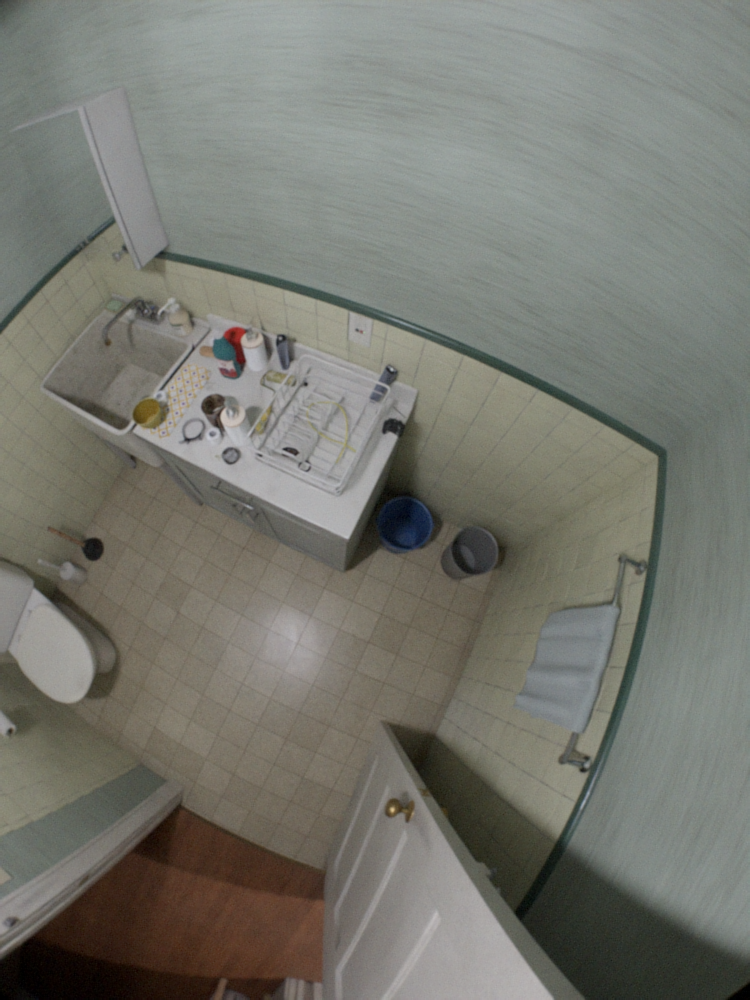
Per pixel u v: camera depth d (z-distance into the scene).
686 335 0.608
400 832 0.742
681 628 0.604
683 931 0.161
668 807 0.379
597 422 0.957
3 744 0.841
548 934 0.361
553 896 0.441
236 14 0.329
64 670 1.206
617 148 0.386
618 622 0.826
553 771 0.736
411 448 1.538
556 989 0.124
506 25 0.275
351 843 1.134
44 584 1.611
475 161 0.530
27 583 1.301
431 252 0.757
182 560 1.856
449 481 1.639
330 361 1.227
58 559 1.682
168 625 1.728
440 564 1.960
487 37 0.306
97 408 1.534
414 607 1.871
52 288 1.065
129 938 0.910
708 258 0.449
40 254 0.934
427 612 1.866
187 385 1.228
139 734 1.497
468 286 0.797
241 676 1.677
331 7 0.310
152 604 1.756
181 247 1.008
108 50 0.378
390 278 0.869
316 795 1.485
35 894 0.350
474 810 0.937
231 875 1.249
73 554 1.795
